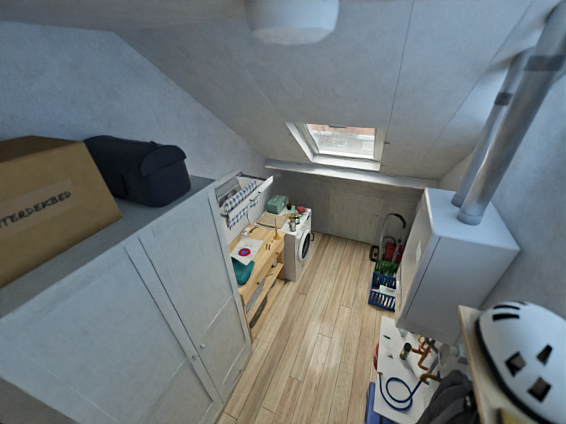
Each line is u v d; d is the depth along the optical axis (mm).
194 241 1243
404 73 984
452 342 1220
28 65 913
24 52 897
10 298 646
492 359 546
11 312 609
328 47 938
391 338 1822
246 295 2038
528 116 733
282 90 1322
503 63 830
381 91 1134
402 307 1238
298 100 1390
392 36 823
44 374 719
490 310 618
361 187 3276
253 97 1477
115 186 1044
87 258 774
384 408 1457
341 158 2507
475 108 1102
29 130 949
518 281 836
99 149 1013
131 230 901
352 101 1273
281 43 615
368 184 3064
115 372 955
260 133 2093
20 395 1087
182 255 1180
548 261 720
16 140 833
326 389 2090
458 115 1185
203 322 1461
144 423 1149
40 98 961
